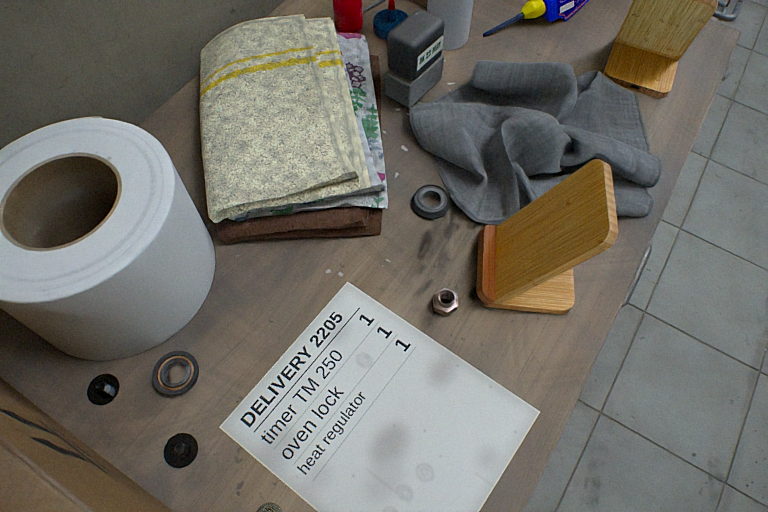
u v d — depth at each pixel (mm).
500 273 427
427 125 500
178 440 380
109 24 467
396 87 526
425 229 471
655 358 1305
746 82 1792
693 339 1328
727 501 1138
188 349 416
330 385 401
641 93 555
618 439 1208
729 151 1637
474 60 580
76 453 318
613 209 345
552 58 582
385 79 529
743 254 1451
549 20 602
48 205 397
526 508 1138
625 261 454
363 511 357
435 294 429
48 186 388
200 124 494
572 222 369
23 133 446
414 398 396
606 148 472
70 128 391
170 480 368
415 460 374
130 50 499
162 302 385
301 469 371
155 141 385
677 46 541
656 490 1152
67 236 425
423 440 381
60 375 406
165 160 375
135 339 394
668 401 1251
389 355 413
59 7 421
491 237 448
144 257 344
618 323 1352
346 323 426
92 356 402
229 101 488
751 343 1321
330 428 385
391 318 428
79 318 347
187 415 391
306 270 451
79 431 384
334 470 371
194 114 541
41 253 336
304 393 398
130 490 324
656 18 510
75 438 372
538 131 473
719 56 585
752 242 1470
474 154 480
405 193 491
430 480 367
